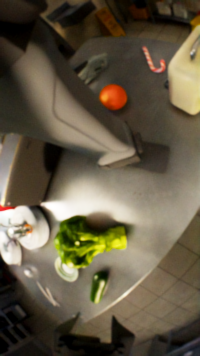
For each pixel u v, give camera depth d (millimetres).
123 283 333
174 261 1001
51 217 461
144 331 947
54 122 82
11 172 326
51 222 460
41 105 63
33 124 77
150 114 342
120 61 392
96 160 198
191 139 292
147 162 329
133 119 362
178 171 304
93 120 101
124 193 359
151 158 326
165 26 1099
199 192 277
